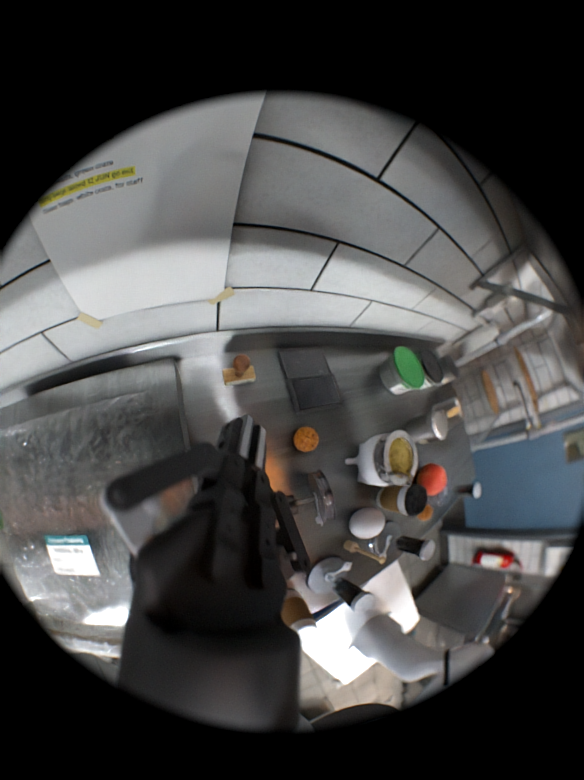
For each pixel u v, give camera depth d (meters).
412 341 0.550
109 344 0.251
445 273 0.263
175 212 0.112
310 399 0.395
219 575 0.055
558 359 0.426
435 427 0.381
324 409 0.414
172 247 0.149
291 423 0.384
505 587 0.531
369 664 0.291
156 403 0.263
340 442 0.403
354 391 0.452
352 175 0.105
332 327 0.412
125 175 0.054
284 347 0.430
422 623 0.812
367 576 0.332
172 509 0.230
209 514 0.076
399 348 0.447
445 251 0.206
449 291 0.324
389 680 0.750
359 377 0.470
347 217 0.163
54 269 0.091
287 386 0.404
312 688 0.664
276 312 0.334
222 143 0.059
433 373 0.479
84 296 0.145
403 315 0.419
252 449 0.131
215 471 0.097
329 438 0.399
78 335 0.197
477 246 0.175
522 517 0.706
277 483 0.344
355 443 0.414
